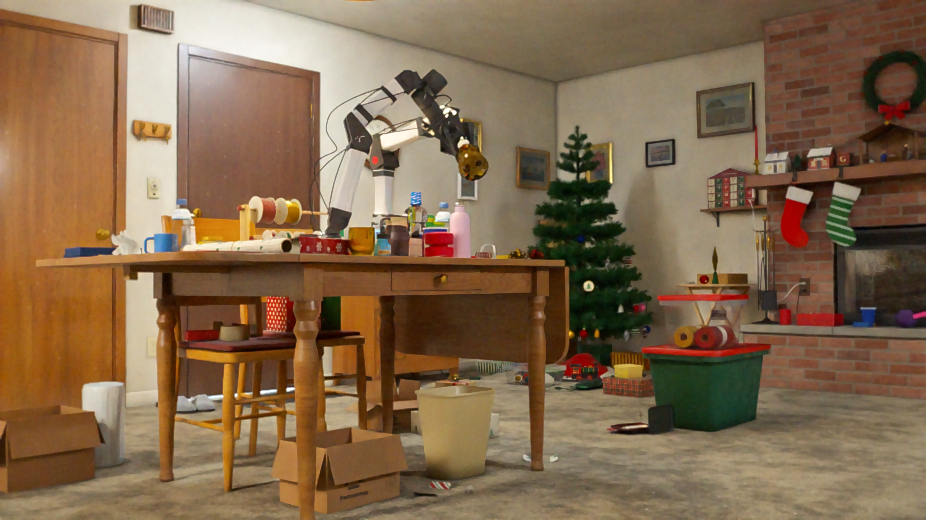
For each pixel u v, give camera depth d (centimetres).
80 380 456.1
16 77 436.0
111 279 469.6
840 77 544.4
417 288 269.1
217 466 318.9
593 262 639.5
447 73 660.9
